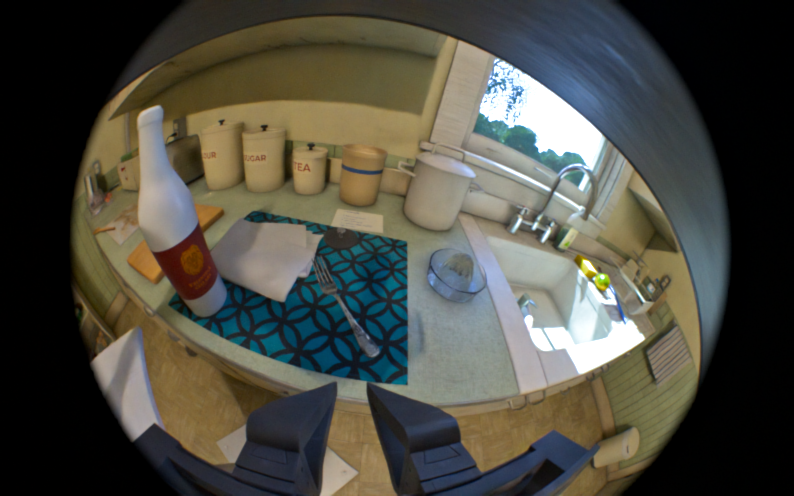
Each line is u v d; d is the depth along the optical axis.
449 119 0.505
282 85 0.428
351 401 0.186
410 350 0.252
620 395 0.584
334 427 0.674
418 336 0.272
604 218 0.658
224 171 0.437
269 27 0.179
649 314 0.494
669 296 0.443
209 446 0.282
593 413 0.710
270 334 0.212
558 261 0.666
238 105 0.438
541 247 0.657
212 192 0.437
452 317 0.314
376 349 0.238
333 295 0.283
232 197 0.440
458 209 0.510
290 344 0.212
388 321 0.281
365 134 0.558
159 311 0.143
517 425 0.767
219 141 0.370
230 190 0.469
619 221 0.674
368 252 0.396
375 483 0.465
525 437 0.688
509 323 0.325
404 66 0.419
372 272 0.355
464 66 0.393
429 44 0.305
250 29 0.156
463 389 0.215
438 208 0.481
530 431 0.718
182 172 0.383
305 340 0.223
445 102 0.472
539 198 0.646
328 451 0.555
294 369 0.189
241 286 0.250
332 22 0.217
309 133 0.547
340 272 0.336
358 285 0.323
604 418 0.597
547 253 0.641
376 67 0.421
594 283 0.574
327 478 0.430
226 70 0.328
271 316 0.233
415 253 0.432
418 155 0.468
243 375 0.477
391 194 0.669
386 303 0.307
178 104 0.329
